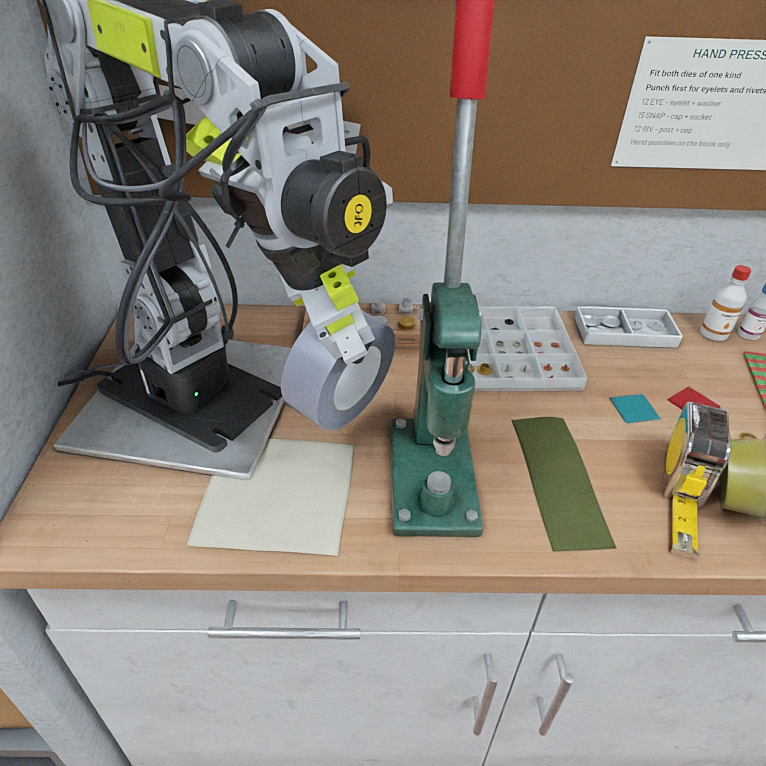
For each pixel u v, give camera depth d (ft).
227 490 2.320
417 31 2.442
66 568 2.056
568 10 2.399
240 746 3.294
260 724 3.109
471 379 1.857
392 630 2.509
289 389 2.063
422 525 2.163
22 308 2.426
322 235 1.380
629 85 2.576
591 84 2.573
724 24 2.433
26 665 2.497
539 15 2.409
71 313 2.824
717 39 2.463
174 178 1.358
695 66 2.525
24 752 3.394
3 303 2.299
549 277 3.225
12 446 2.373
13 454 2.381
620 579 2.100
